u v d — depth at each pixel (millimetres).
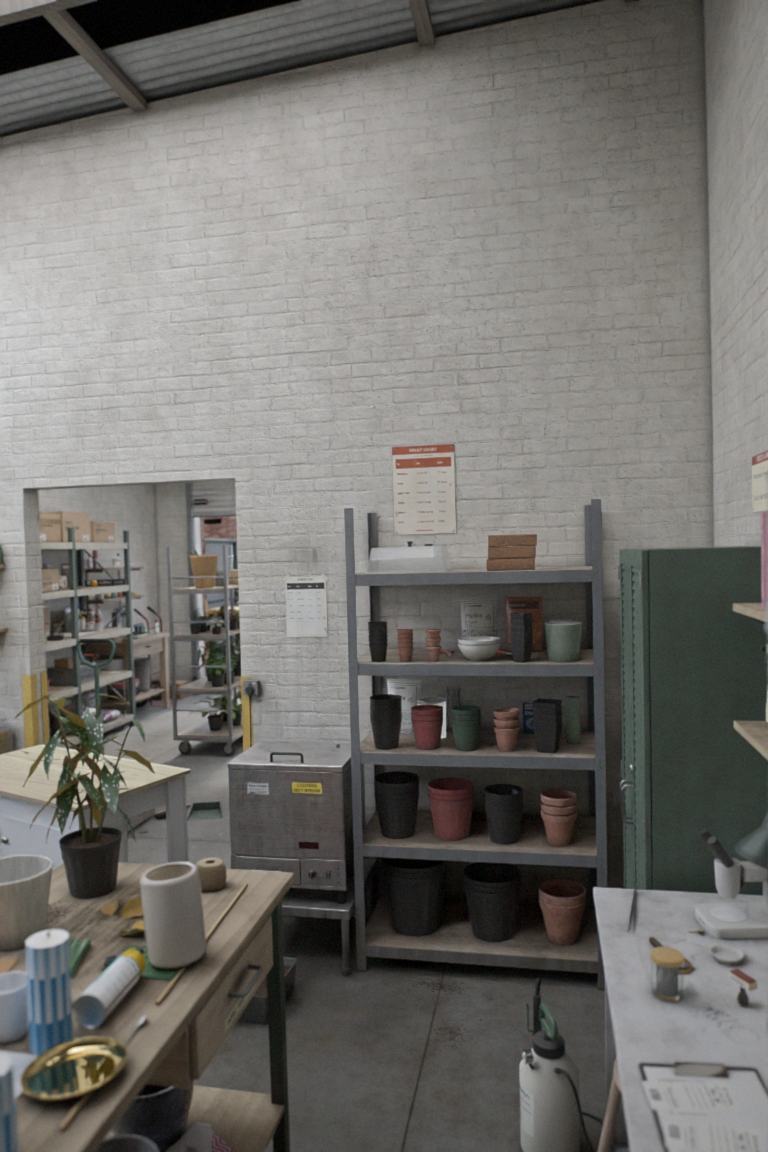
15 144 4232
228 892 2202
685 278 3597
